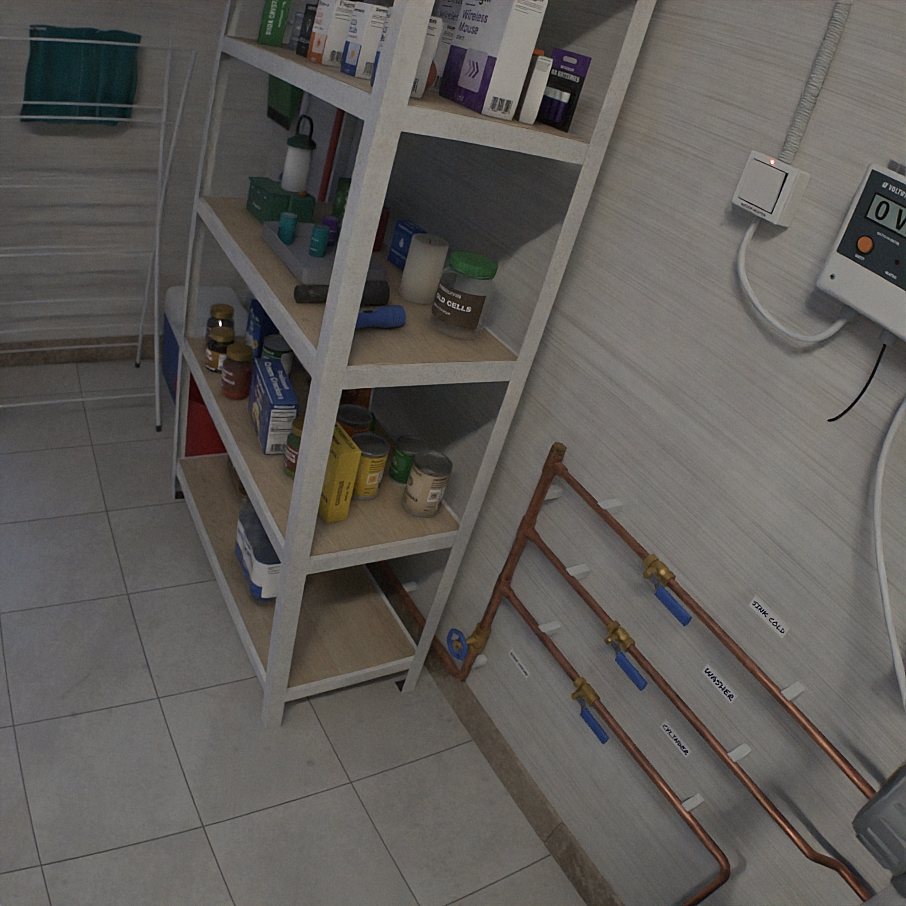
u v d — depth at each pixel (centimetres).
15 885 100.1
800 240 83.5
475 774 151.2
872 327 76.8
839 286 74.1
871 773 79.6
